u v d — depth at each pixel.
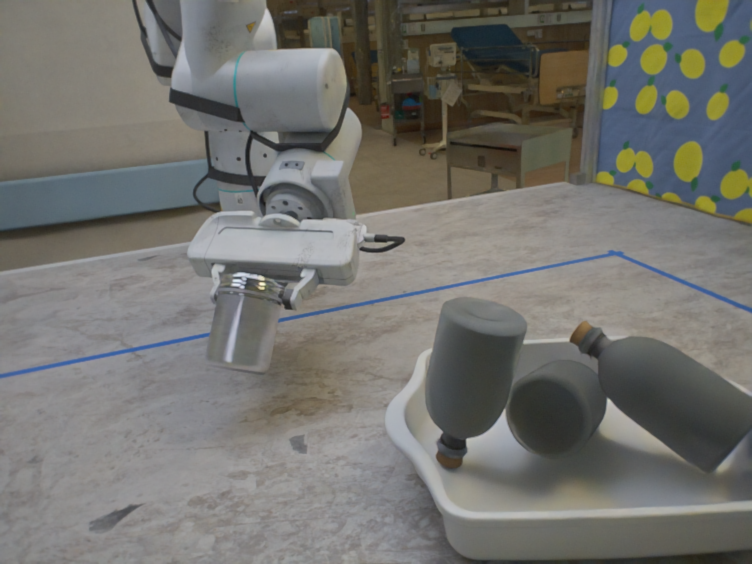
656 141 1.230
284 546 0.445
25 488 0.529
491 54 7.282
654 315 0.755
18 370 0.736
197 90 0.694
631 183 1.332
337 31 7.535
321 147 0.698
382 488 0.495
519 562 0.417
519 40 7.708
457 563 0.420
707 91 1.101
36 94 1.667
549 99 6.230
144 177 1.792
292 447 0.555
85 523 0.483
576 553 0.400
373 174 5.858
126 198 1.798
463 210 1.275
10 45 1.608
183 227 1.928
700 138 1.135
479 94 8.537
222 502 0.493
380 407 0.606
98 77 1.698
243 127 0.721
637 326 0.730
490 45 7.523
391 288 0.897
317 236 0.640
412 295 0.867
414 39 7.959
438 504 0.402
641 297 0.807
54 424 0.619
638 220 1.124
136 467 0.544
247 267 0.645
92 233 1.849
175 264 1.072
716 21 1.056
